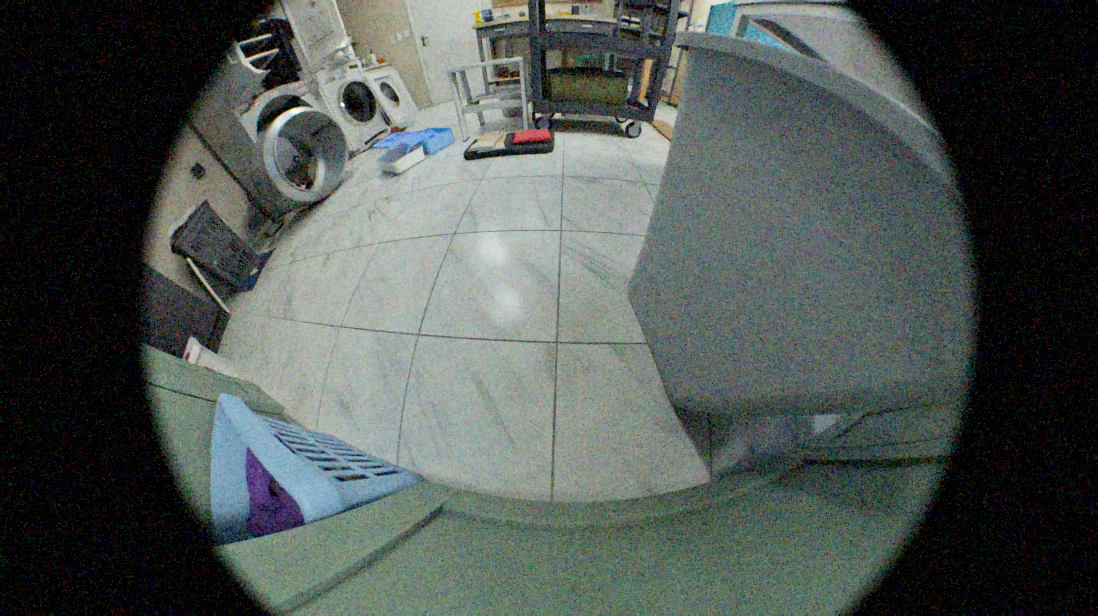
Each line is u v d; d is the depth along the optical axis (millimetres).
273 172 365
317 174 822
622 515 152
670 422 320
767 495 113
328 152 783
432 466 280
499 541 113
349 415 303
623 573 75
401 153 876
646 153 795
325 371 340
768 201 98
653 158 771
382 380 345
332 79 577
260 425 87
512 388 352
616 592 58
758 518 86
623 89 653
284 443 125
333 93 669
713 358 206
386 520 89
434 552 79
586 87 666
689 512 139
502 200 590
